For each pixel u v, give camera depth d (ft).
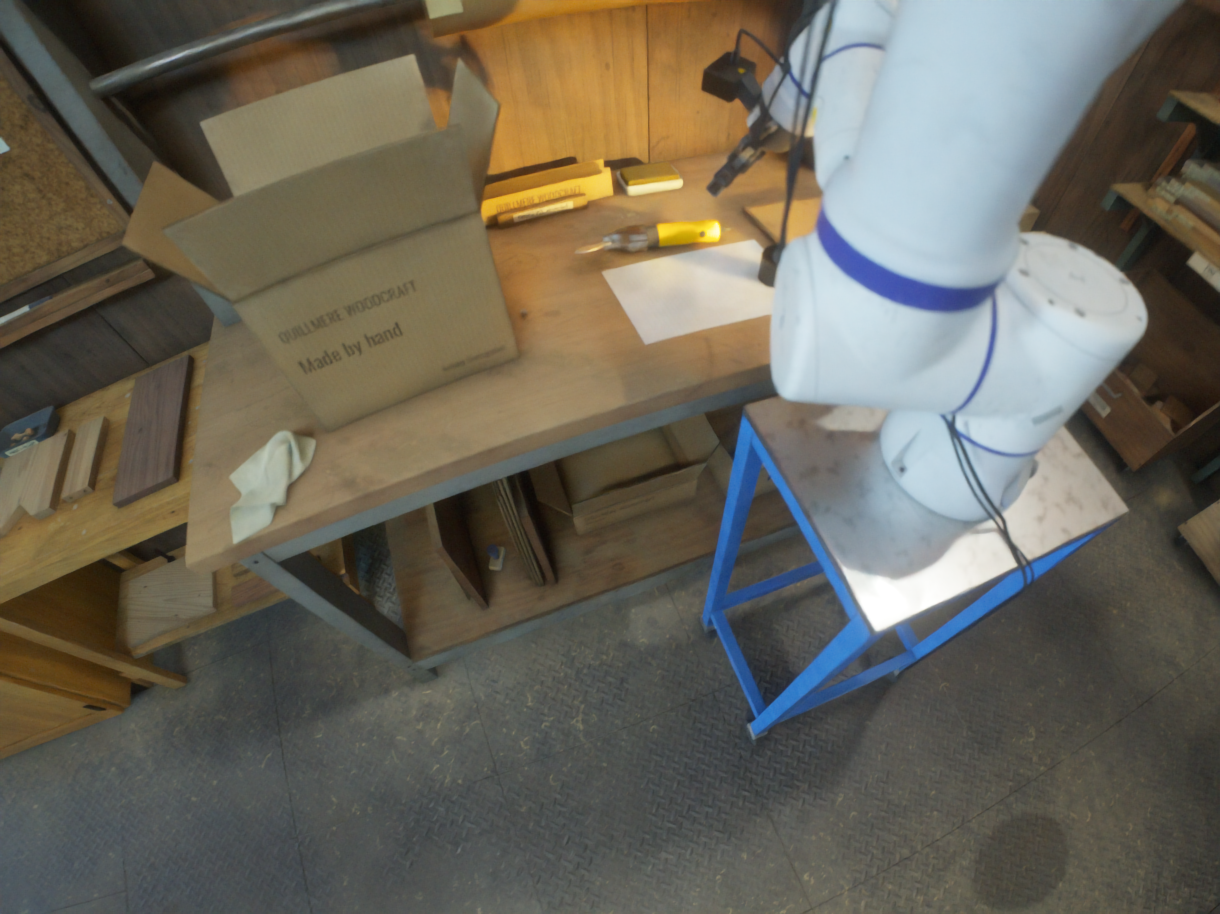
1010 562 1.924
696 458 4.465
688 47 2.825
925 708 4.529
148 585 4.224
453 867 3.977
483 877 3.949
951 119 0.802
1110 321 1.218
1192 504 5.504
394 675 4.692
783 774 4.318
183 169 2.319
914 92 0.812
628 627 4.901
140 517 2.605
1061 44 0.626
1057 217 6.259
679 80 3.003
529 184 3.032
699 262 2.879
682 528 4.636
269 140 1.846
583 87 2.859
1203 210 3.938
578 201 3.113
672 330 2.610
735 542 3.239
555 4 2.091
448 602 4.348
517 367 2.511
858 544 1.960
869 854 4.004
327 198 1.449
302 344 1.922
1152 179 4.876
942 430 1.803
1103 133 5.156
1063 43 0.624
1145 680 4.556
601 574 4.453
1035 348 1.331
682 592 5.047
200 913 3.680
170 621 4.067
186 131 2.178
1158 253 5.210
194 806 4.086
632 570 4.467
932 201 0.959
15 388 2.747
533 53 2.585
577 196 3.094
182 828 3.992
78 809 3.994
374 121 1.971
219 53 1.793
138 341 2.972
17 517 2.568
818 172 1.566
